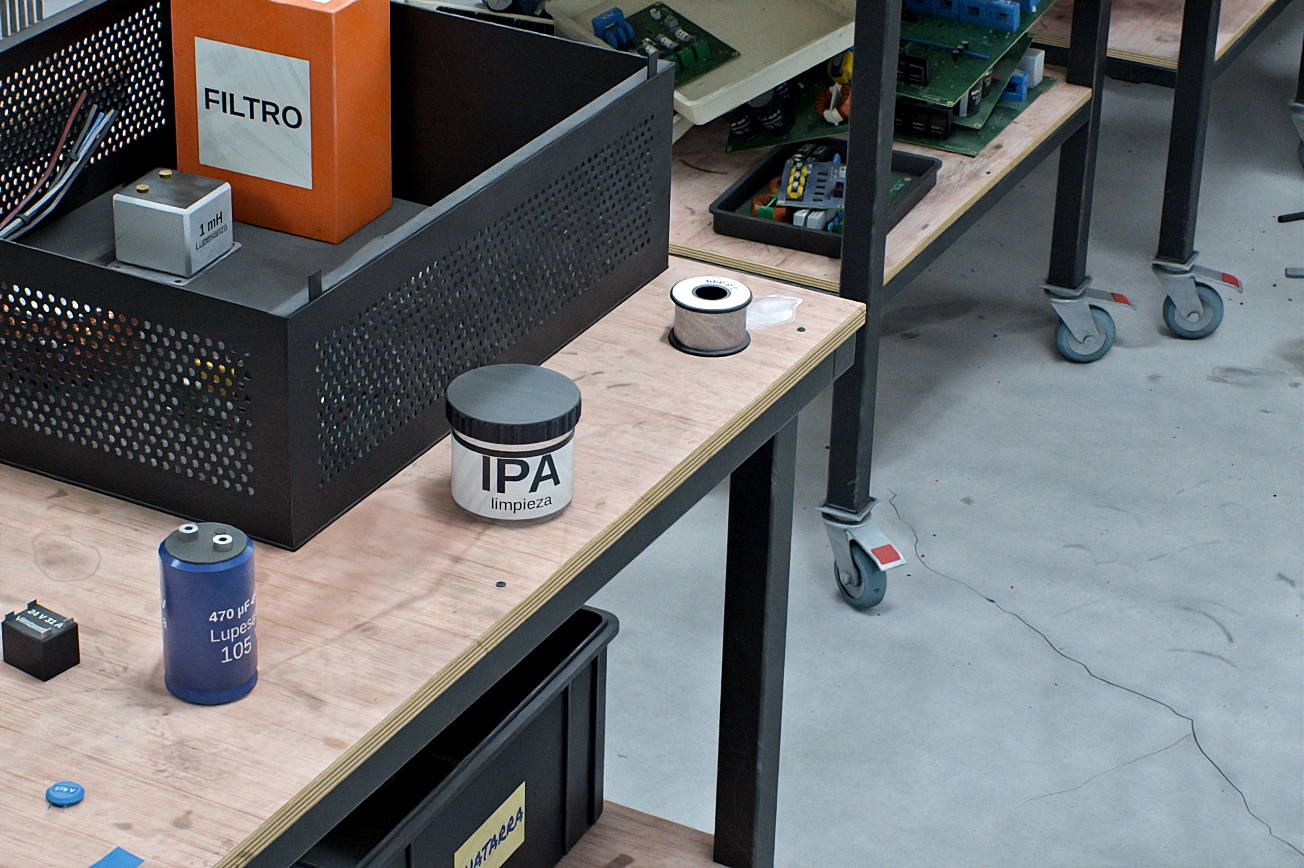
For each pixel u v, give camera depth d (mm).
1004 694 3308
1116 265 4229
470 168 2315
